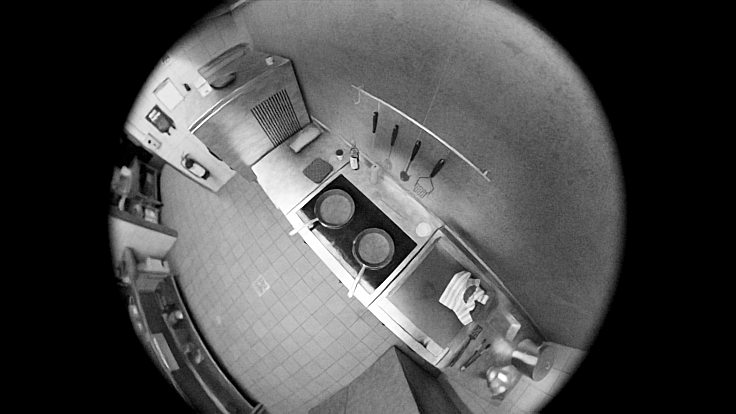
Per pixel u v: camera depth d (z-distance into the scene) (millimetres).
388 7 266
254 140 1017
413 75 426
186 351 987
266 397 1185
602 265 223
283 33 591
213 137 745
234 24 708
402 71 440
